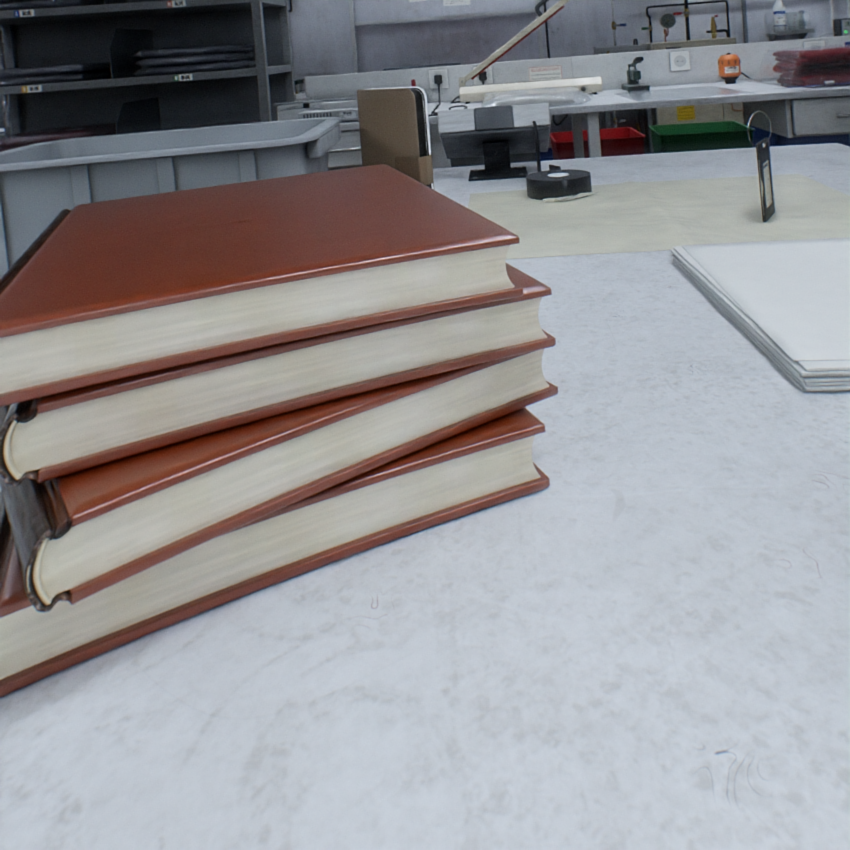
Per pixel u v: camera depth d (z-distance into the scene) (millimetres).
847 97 2997
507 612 327
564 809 255
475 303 380
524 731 278
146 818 268
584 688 292
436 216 437
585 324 611
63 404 331
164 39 3792
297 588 352
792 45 3703
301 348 362
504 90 3514
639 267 745
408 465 375
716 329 588
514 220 963
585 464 422
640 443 439
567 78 3734
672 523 373
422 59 6496
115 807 273
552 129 6481
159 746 290
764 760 267
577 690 291
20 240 699
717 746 271
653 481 405
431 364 386
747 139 3820
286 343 360
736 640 309
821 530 366
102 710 307
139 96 3801
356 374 374
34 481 339
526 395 418
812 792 258
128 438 342
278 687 305
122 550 319
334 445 363
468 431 397
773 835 247
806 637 310
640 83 3673
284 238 416
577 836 248
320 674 308
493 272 386
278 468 350
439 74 3740
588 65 3730
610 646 308
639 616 321
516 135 1272
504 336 400
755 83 3486
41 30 3806
